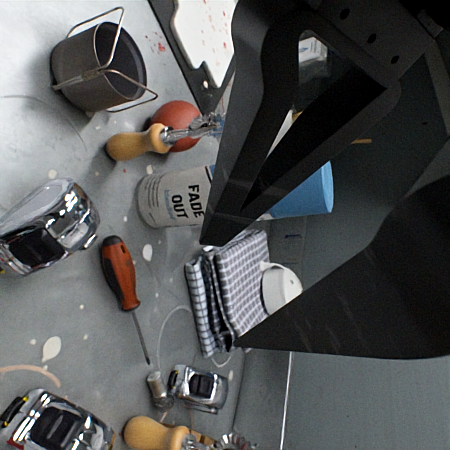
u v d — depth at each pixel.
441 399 0.473
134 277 0.313
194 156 0.483
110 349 0.313
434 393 0.481
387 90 0.096
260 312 0.490
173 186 0.336
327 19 0.074
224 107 0.592
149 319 0.367
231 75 0.622
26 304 0.244
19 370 0.236
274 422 0.511
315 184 0.274
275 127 0.091
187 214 0.336
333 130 0.101
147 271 0.370
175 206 0.336
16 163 0.244
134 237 0.354
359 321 0.057
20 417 0.217
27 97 0.255
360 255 0.057
